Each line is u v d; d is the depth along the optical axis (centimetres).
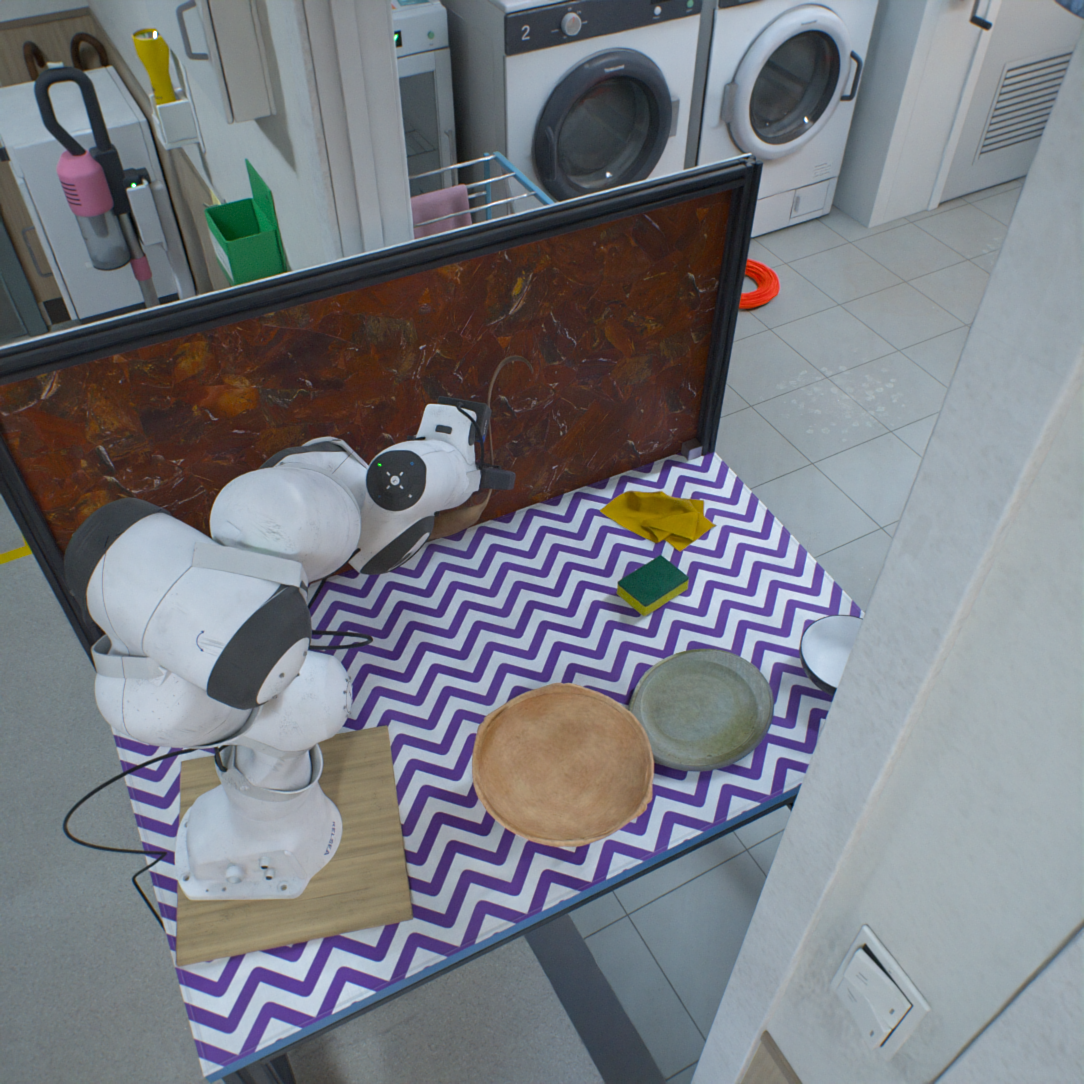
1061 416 45.2
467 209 231.9
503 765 142.5
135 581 82.5
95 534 83.6
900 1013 76.6
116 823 224.5
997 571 52.9
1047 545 49.3
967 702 58.7
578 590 173.4
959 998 70.7
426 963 131.3
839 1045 91.1
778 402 321.2
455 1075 189.9
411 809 146.0
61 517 142.9
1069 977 57.5
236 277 177.7
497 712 143.6
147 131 265.7
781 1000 99.3
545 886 138.2
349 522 98.6
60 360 124.6
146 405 137.2
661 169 340.9
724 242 165.1
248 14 138.4
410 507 115.5
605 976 202.0
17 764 234.5
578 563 177.6
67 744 238.0
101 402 133.9
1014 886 60.9
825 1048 94.1
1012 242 43.5
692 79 323.3
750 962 99.7
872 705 65.2
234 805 127.5
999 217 396.2
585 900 143.3
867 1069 87.7
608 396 177.1
